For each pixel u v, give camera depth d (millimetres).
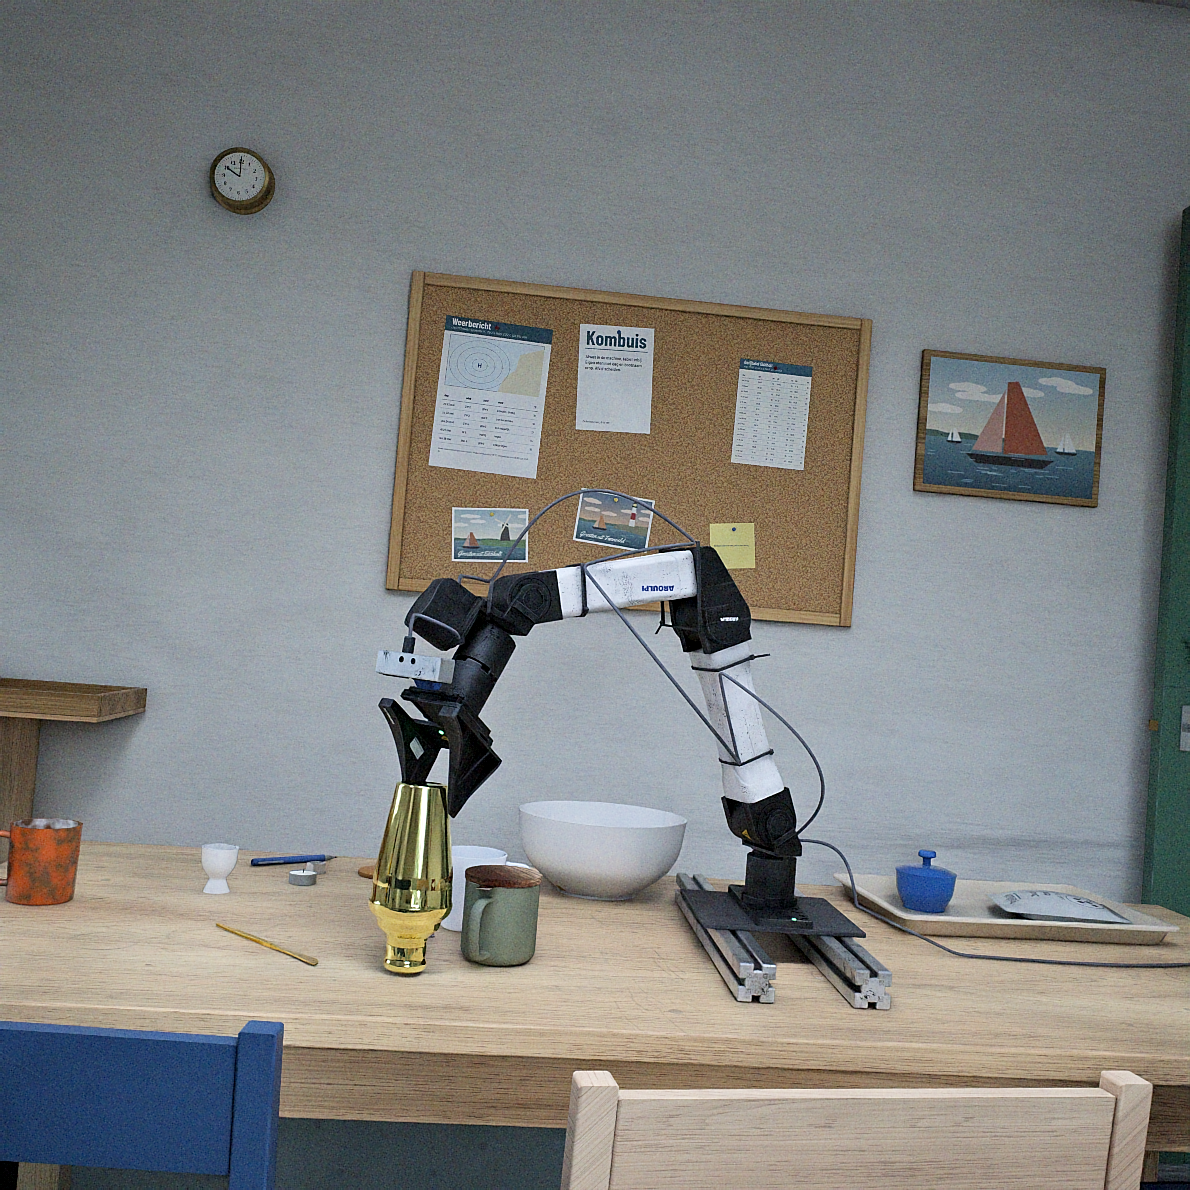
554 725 2385
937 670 2467
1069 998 1399
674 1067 1199
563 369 2393
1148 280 2538
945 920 1655
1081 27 2540
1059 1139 835
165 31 2351
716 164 2453
